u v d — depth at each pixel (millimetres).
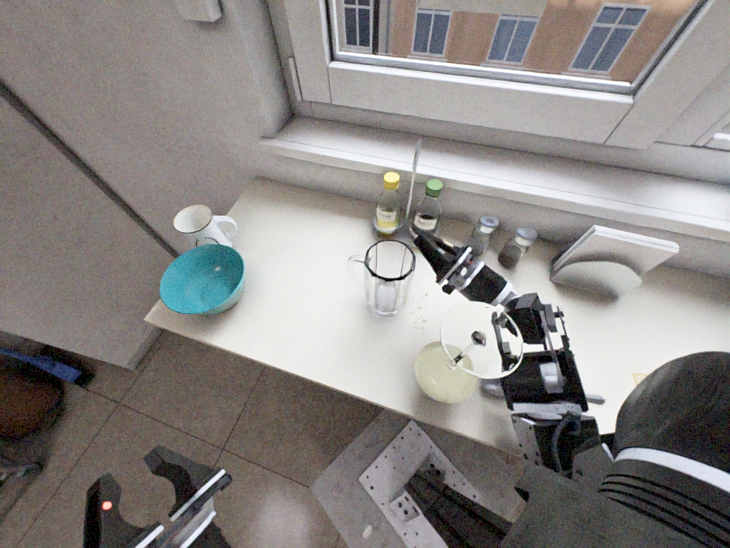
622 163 519
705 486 139
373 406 1270
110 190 1081
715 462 144
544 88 458
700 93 410
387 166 551
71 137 866
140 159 844
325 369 474
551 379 330
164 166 834
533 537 171
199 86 564
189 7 421
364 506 714
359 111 599
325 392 1308
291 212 667
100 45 559
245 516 1083
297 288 558
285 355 488
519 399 384
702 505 136
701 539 127
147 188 978
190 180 851
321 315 526
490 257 582
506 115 498
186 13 429
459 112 519
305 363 480
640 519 129
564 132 491
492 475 739
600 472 250
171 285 512
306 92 582
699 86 391
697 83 389
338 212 662
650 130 449
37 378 1278
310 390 1315
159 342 1463
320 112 630
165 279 504
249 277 575
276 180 725
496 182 516
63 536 1069
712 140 452
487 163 545
